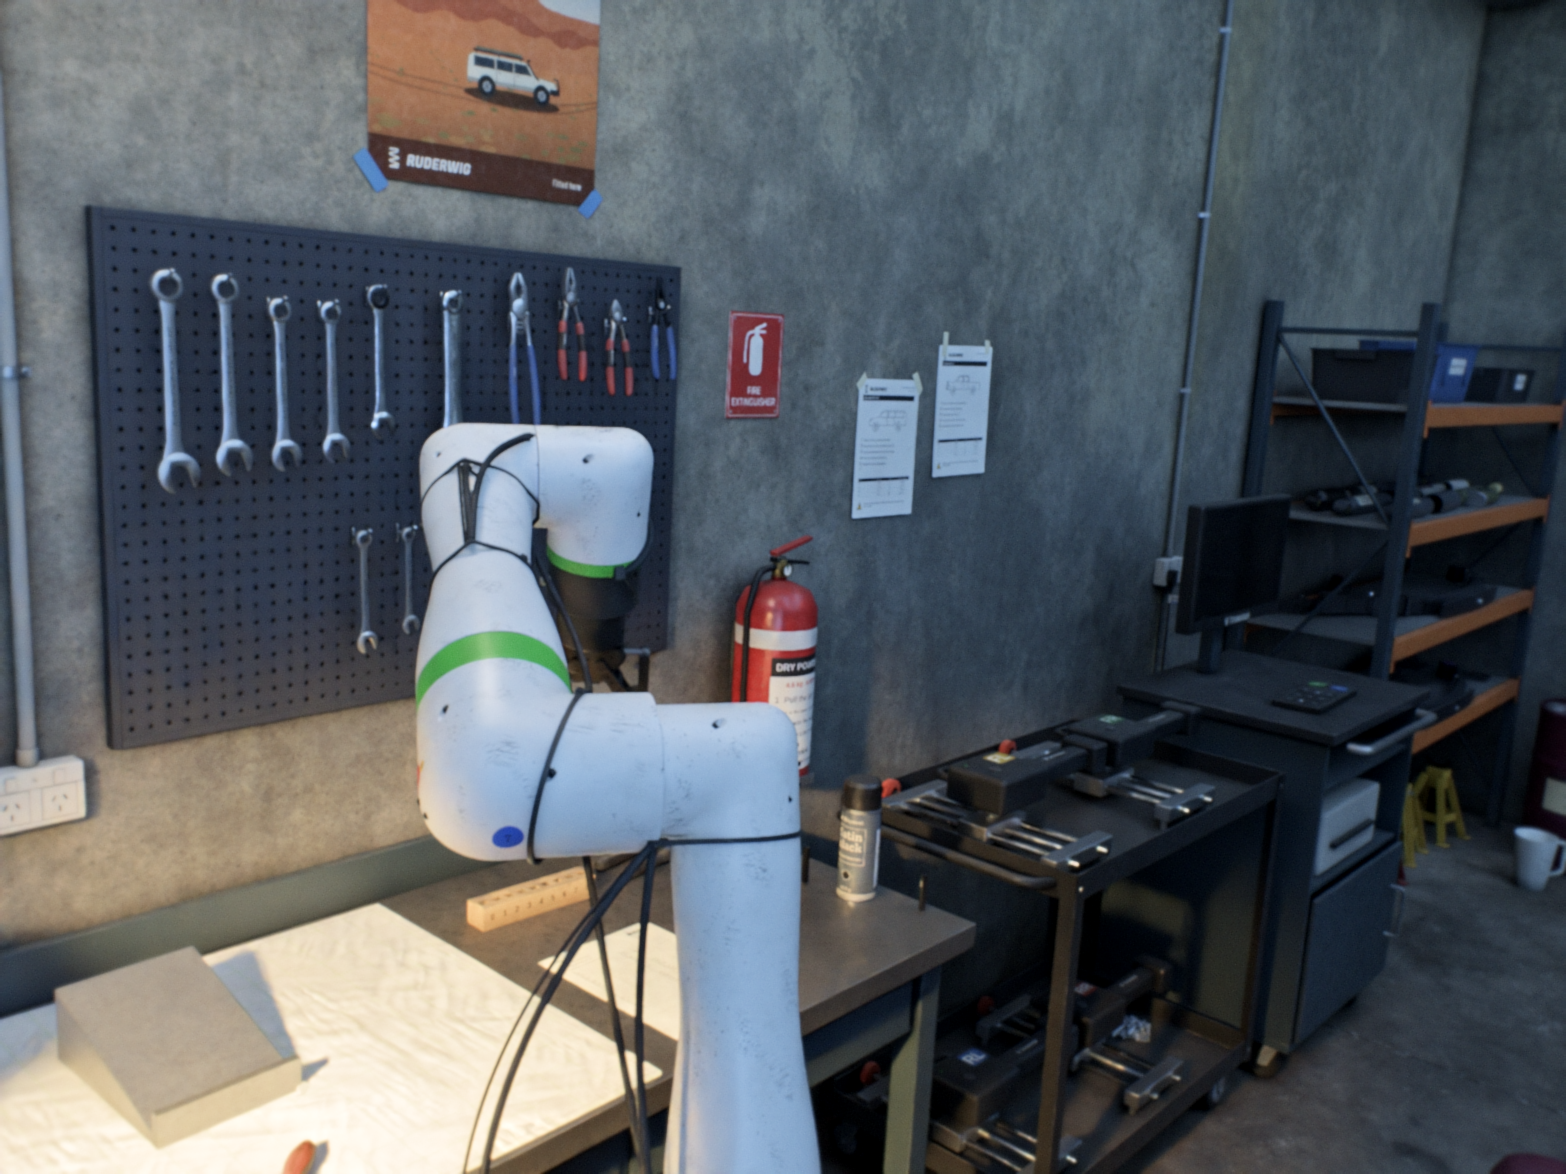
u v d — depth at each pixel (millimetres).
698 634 2590
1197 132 3727
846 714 2979
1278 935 3334
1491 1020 3824
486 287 2086
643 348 2342
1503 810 5525
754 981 1015
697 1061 1017
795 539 2755
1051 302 3322
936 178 2904
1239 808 2988
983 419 3182
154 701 1809
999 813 2625
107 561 1734
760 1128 999
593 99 2199
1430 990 3986
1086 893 2503
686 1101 1018
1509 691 5240
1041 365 3335
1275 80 4027
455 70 2007
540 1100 1590
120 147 1684
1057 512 3509
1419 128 4959
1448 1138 3226
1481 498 4727
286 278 1848
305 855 2038
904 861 3246
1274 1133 3203
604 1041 1728
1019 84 3072
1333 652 5209
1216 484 4190
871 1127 2875
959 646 3270
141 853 1851
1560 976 4130
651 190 2324
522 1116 1556
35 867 1751
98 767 1789
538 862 1018
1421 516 4361
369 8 1891
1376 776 3765
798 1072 1032
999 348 3187
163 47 1703
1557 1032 3777
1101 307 3502
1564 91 5134
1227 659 3906
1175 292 3787
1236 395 4191
